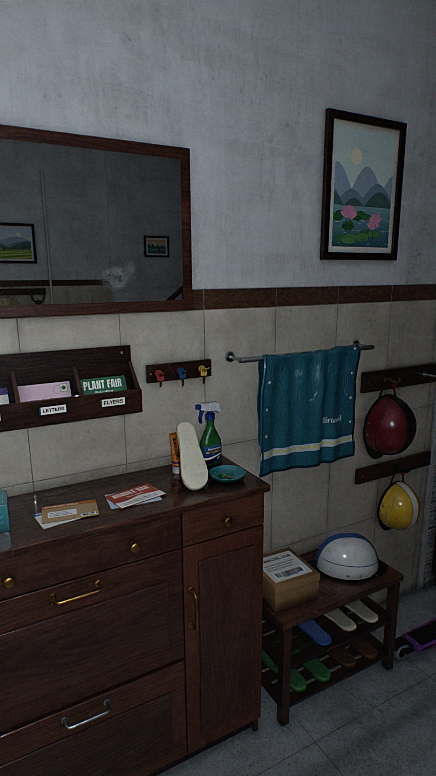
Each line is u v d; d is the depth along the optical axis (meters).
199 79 1.537
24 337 1.434
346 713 1.881
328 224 1.862
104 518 1.359
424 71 1.964
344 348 1.903
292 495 2.064
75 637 1.353
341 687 1.999
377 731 1.806
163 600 1.470
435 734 1.793
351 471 2.208
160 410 1.692
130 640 1.442
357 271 2.000
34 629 1.291
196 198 1.608
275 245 1.788
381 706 1.910
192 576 1.510
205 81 1.547
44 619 1.303
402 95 1.934
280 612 1.778
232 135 1.625
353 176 1.886
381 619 2.024
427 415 2.388
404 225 2.075
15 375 1.435
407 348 2.227
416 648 2.125
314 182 1.816
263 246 1.765
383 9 1.814
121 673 1.454
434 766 1.677
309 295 1.903
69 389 1.506
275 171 1.729
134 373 1.573
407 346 2.225
